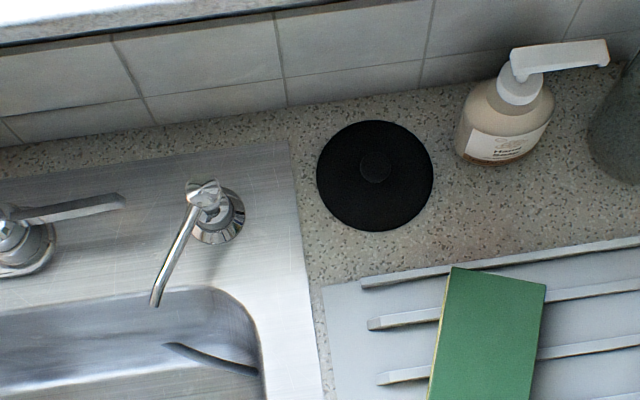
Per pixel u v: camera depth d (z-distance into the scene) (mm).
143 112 762
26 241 718
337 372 726
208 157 783
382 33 687
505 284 700
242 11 644
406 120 793
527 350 687
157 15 538
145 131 792
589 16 711
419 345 729
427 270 734
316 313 749
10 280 755
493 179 778
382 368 725
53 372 994
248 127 792
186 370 1009
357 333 733
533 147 768
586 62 633
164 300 779
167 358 1004
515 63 628
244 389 1005
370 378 723
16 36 537
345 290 743
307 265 759
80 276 756
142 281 755
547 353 715
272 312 747
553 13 697
